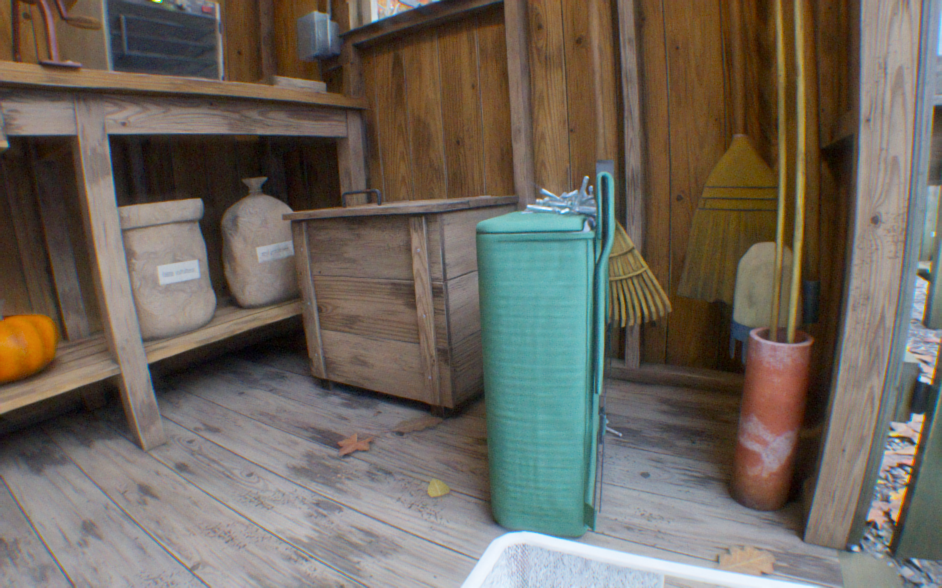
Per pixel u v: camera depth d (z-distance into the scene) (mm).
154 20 1043
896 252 503
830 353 924
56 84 765
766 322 793
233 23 1659
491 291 652
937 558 536
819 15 861
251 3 1710
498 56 1335
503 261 632
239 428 1140
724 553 638
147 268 1103
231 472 943
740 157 955
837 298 893
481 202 1144
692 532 700
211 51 1190
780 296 699
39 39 1125
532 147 1346
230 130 1161
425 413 1192
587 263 606
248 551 709
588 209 720
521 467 697
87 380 907
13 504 803
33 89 763
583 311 622
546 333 634
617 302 1208
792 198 1039
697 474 851
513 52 1246
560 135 1303
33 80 731
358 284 1183
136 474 925
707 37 1043
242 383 1440
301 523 784
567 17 1205
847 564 581
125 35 951
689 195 1166
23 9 1083
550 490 692
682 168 1159
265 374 1511
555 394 654
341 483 903
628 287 1246
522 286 631
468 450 1007
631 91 1118
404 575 662
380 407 1238
